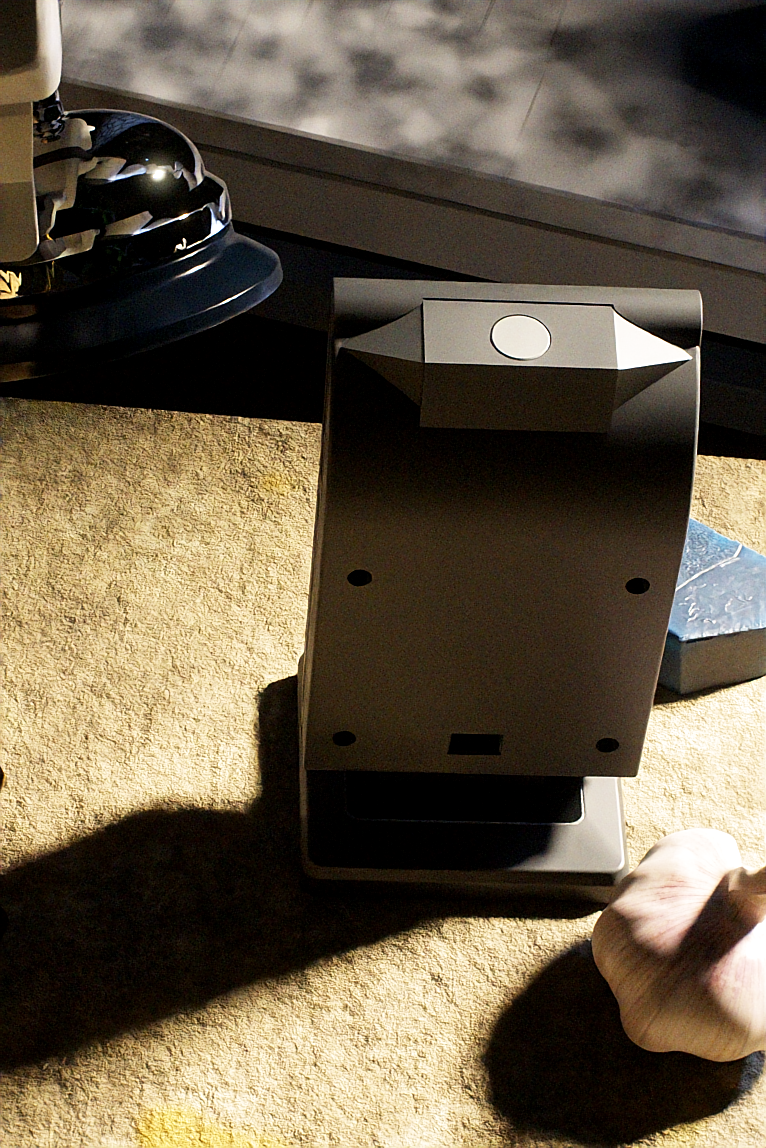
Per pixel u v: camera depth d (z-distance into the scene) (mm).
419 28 1157
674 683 859
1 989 785
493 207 1116
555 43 1157
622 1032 789
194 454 909
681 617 853
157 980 790
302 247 1733
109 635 862
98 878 809
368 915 807
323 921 805
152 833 819
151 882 809
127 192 730
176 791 829
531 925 808
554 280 1134
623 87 1143
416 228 1134
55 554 880
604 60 1152
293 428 919
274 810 827
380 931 804
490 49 1152
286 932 802
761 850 829
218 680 854
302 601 875
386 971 796
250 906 806
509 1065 780
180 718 845
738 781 843
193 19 1152
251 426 918
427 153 1112
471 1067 779
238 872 813
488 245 1131
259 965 795
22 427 912
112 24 1147
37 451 906
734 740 852
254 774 834
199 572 880
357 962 797
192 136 1129
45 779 829
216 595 874
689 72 1151
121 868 811
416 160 1111
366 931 803
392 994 791
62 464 903
